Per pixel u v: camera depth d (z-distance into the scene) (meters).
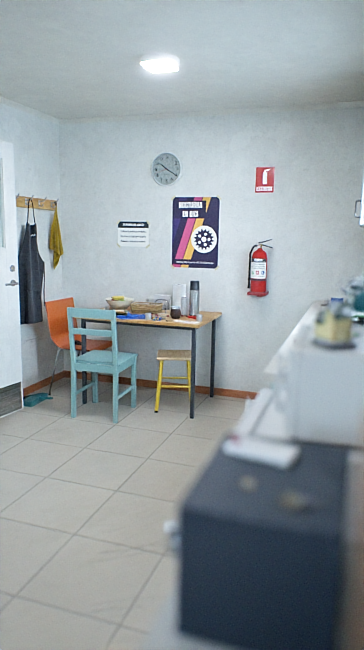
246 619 0.858
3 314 3.852
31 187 4.375
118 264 4.718
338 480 0.957
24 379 4.483
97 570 2.184
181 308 4.242
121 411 4.141
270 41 2.687
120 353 4.171
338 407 1.358
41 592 2.045
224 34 2.605
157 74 3.277
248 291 4.255
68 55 2.955
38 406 4.224
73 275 4.888
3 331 3.868
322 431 1.381
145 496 2.809
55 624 1.879
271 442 1.128
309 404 1.380
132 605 1.983
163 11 2.349
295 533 0.805
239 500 0.879
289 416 1.402
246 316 4.409
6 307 3.872
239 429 1.510
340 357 1.335
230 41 2.697
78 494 2.816
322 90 3.569
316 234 4.116
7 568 2.187
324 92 3.617
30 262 4.307
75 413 3.986
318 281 4.169
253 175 4.201
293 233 4.172
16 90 3.708
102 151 4.591
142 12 2.363
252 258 4.189
